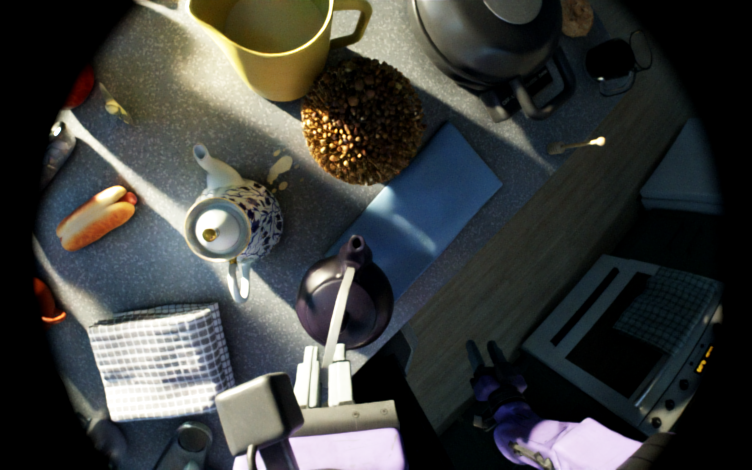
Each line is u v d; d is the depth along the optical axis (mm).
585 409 1225
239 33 312
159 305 410
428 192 469
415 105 340
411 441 854
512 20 340
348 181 363
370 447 160
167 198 390
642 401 1030
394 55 429
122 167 368
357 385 1206
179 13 350
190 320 362
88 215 334
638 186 1787
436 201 475
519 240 1620
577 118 524
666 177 1617
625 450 236
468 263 1568
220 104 386
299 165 425
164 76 361
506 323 1696
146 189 381
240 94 390
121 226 380
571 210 1675
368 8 291
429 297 511
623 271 1526
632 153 1730
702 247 1287
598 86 524
